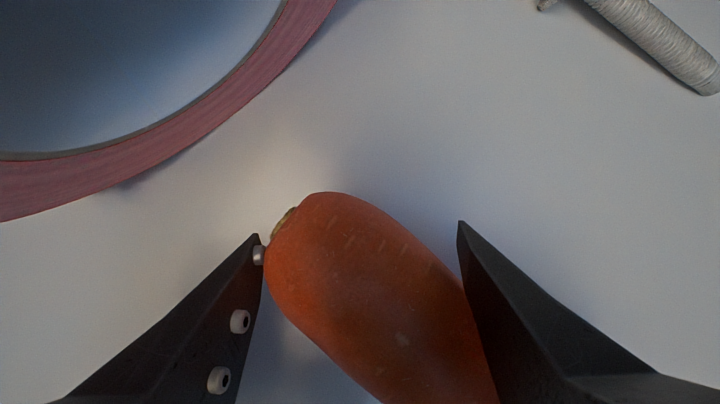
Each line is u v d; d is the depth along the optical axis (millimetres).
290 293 104
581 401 61
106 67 107
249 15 108
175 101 112
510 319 83
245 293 106
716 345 149
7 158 79
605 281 148
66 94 98
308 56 144
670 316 148
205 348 87
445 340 101
